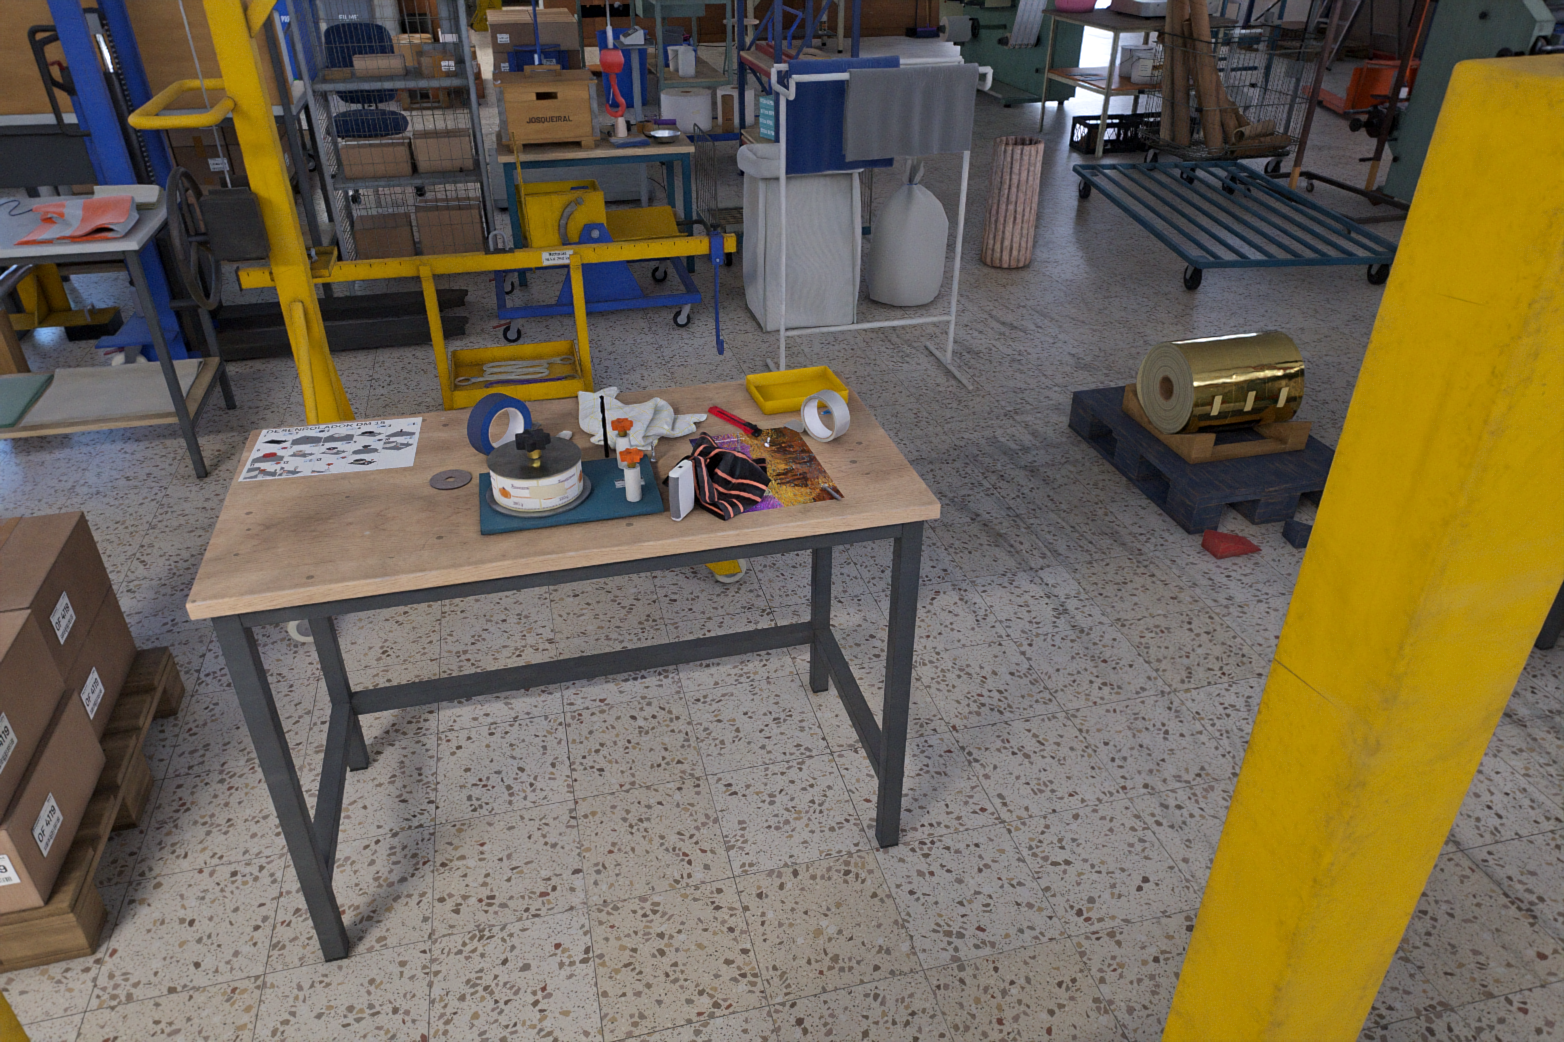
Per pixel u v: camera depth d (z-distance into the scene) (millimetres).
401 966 2035
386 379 4411
